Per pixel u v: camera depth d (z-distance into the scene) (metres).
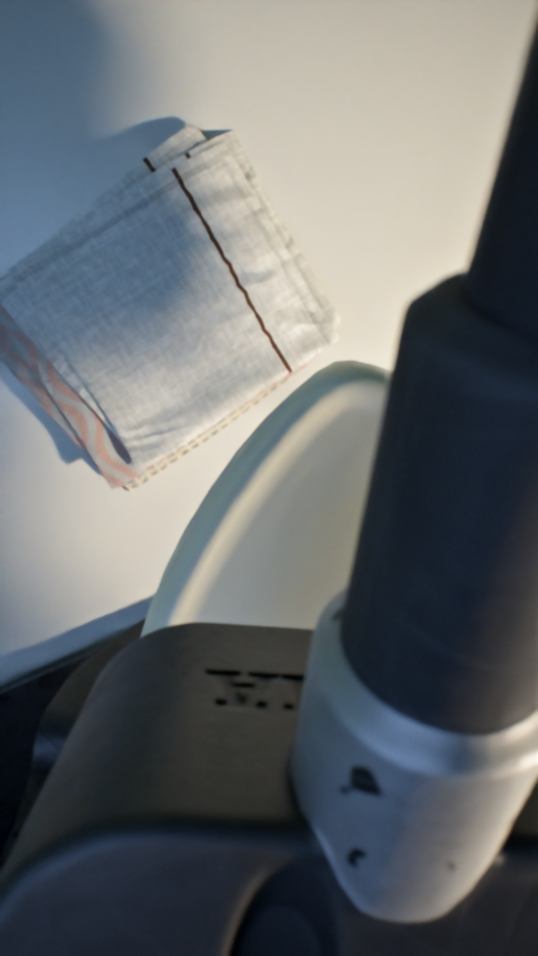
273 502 0.108
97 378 0.455
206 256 0.440
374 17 0.433
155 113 0.435
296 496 0.108
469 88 0.454
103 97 0.428
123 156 0.441
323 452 0.108
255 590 0.107
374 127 0.454
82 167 0.440
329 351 0.499
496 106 0.459
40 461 0.499
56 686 0.531
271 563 0.107
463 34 0.443
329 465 0.108
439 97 0.453
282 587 0.107
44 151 0.434
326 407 0.107
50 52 0.417
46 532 0.517
